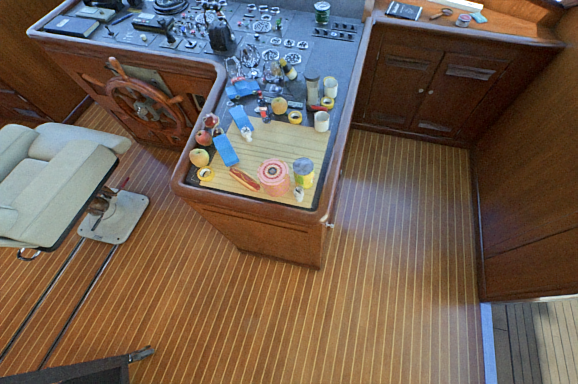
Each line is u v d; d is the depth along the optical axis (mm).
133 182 1973
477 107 1786
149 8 1475
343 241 1767
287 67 1100
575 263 1032
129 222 1778
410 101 1869
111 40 1328
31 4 1826
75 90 2216
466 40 1418
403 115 2001
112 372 1246
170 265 1680
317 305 1574
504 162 1644
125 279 1635
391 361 1441
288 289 1616
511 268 1385
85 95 2304
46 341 1471
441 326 1526
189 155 912
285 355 1450
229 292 1605
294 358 1443
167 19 1374
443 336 1502
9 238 1102
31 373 869
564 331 1520
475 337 1501
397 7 1518
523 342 1491
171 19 1380
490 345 1479
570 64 1270
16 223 1081
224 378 1397
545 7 1402
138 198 1869
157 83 1411
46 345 1462
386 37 1506
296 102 1119
